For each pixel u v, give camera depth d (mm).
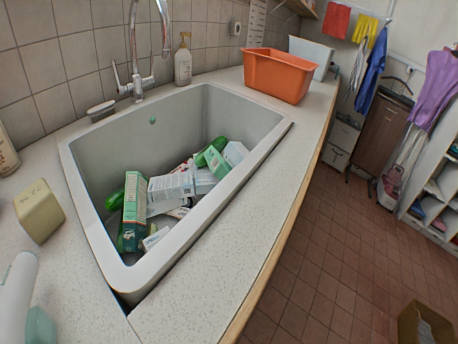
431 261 1103
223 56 958
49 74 340
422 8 963
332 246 1269
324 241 1303
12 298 89
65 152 316
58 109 393
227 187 300
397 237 1324
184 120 677
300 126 545
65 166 286
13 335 74
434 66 948
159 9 335
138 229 419
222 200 279
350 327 832
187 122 695
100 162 436
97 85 475
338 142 1838
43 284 153
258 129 625
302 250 1242
